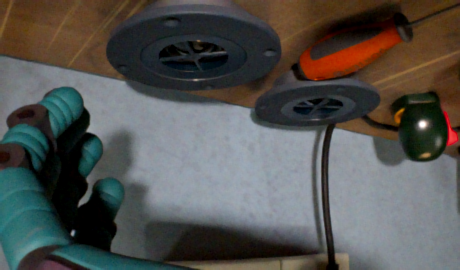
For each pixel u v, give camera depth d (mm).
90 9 214
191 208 330
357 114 321
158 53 218
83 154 158
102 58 272
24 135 102
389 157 519
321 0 212
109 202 166
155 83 254
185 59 238
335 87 266
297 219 395
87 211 160
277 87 277
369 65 291
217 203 346
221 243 338
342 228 431
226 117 375
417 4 211
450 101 367
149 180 315
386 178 503
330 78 263
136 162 312
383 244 469
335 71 240
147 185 313
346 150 466
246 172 372
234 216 353
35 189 87
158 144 328
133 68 232
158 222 310
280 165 399
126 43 203
